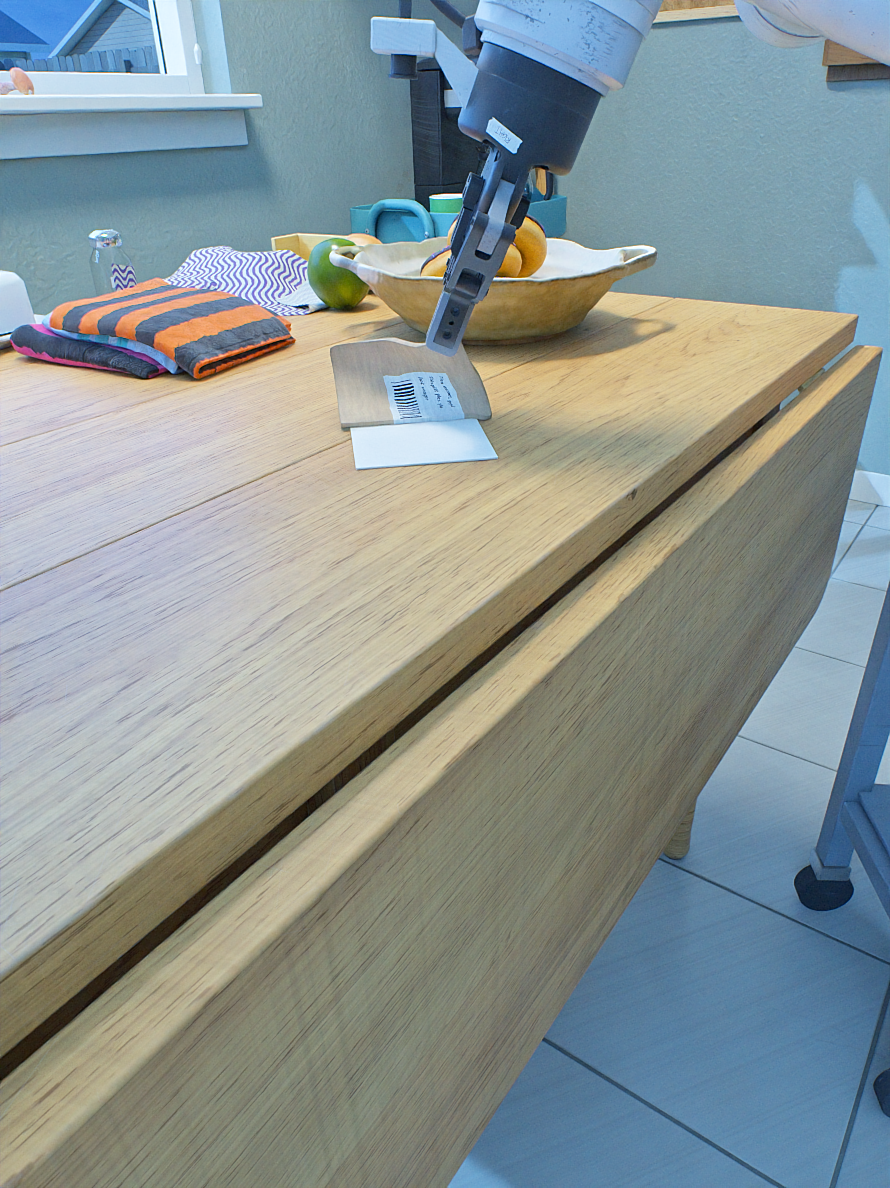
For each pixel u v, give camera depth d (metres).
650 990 1.033
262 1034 0.272
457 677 0.448
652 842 0.637
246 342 0.756
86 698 0.321
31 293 1.352
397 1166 0.399
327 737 0.307
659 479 0.516
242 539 0.439
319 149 1.750
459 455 0.533
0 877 0.246
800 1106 0.909
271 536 0.441
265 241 1.702
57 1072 0.225
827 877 1.085
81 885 0.242
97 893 0.240
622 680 0.471
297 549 0.427
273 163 1.665
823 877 1.085
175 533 0.448
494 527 0.443
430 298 0.736
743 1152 0.871
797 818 1.275
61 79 1.366
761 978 1.043
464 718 0.352
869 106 1.905
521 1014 0.490
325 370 0.729
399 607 0.374
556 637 0.404
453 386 0.601
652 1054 0.963
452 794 0.336
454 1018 0.406
